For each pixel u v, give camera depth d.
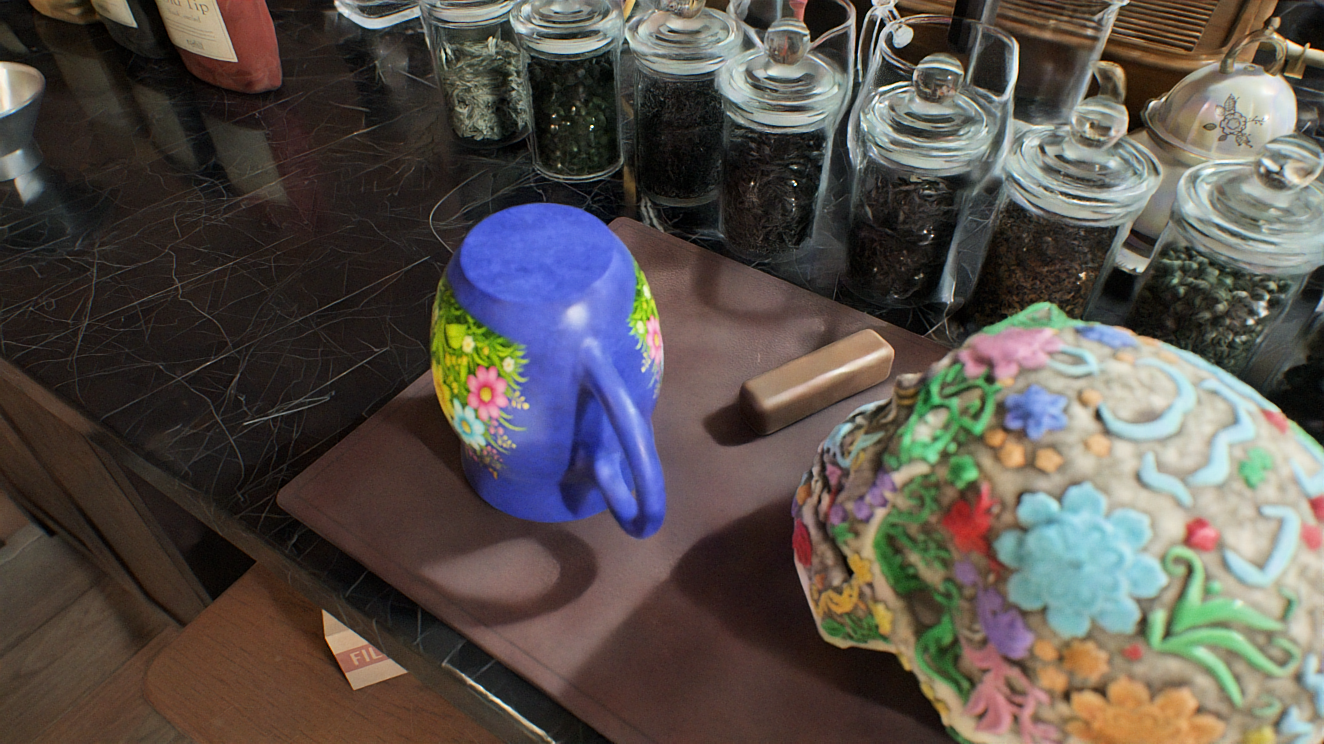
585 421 0.346
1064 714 0.249
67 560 1.366
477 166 0.617
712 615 0.364
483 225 0.349
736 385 0.459
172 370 0.472
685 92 0.560
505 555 0.385
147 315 0.504
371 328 0.496
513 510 0.395
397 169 0.614
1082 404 0.252
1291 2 0.812
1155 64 0.613
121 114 0.668
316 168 0.615
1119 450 0.242
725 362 0.471
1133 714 0.235
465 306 0.329
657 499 0.330
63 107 0.676
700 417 0.443
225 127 0.655
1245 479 0.237
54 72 0.716
